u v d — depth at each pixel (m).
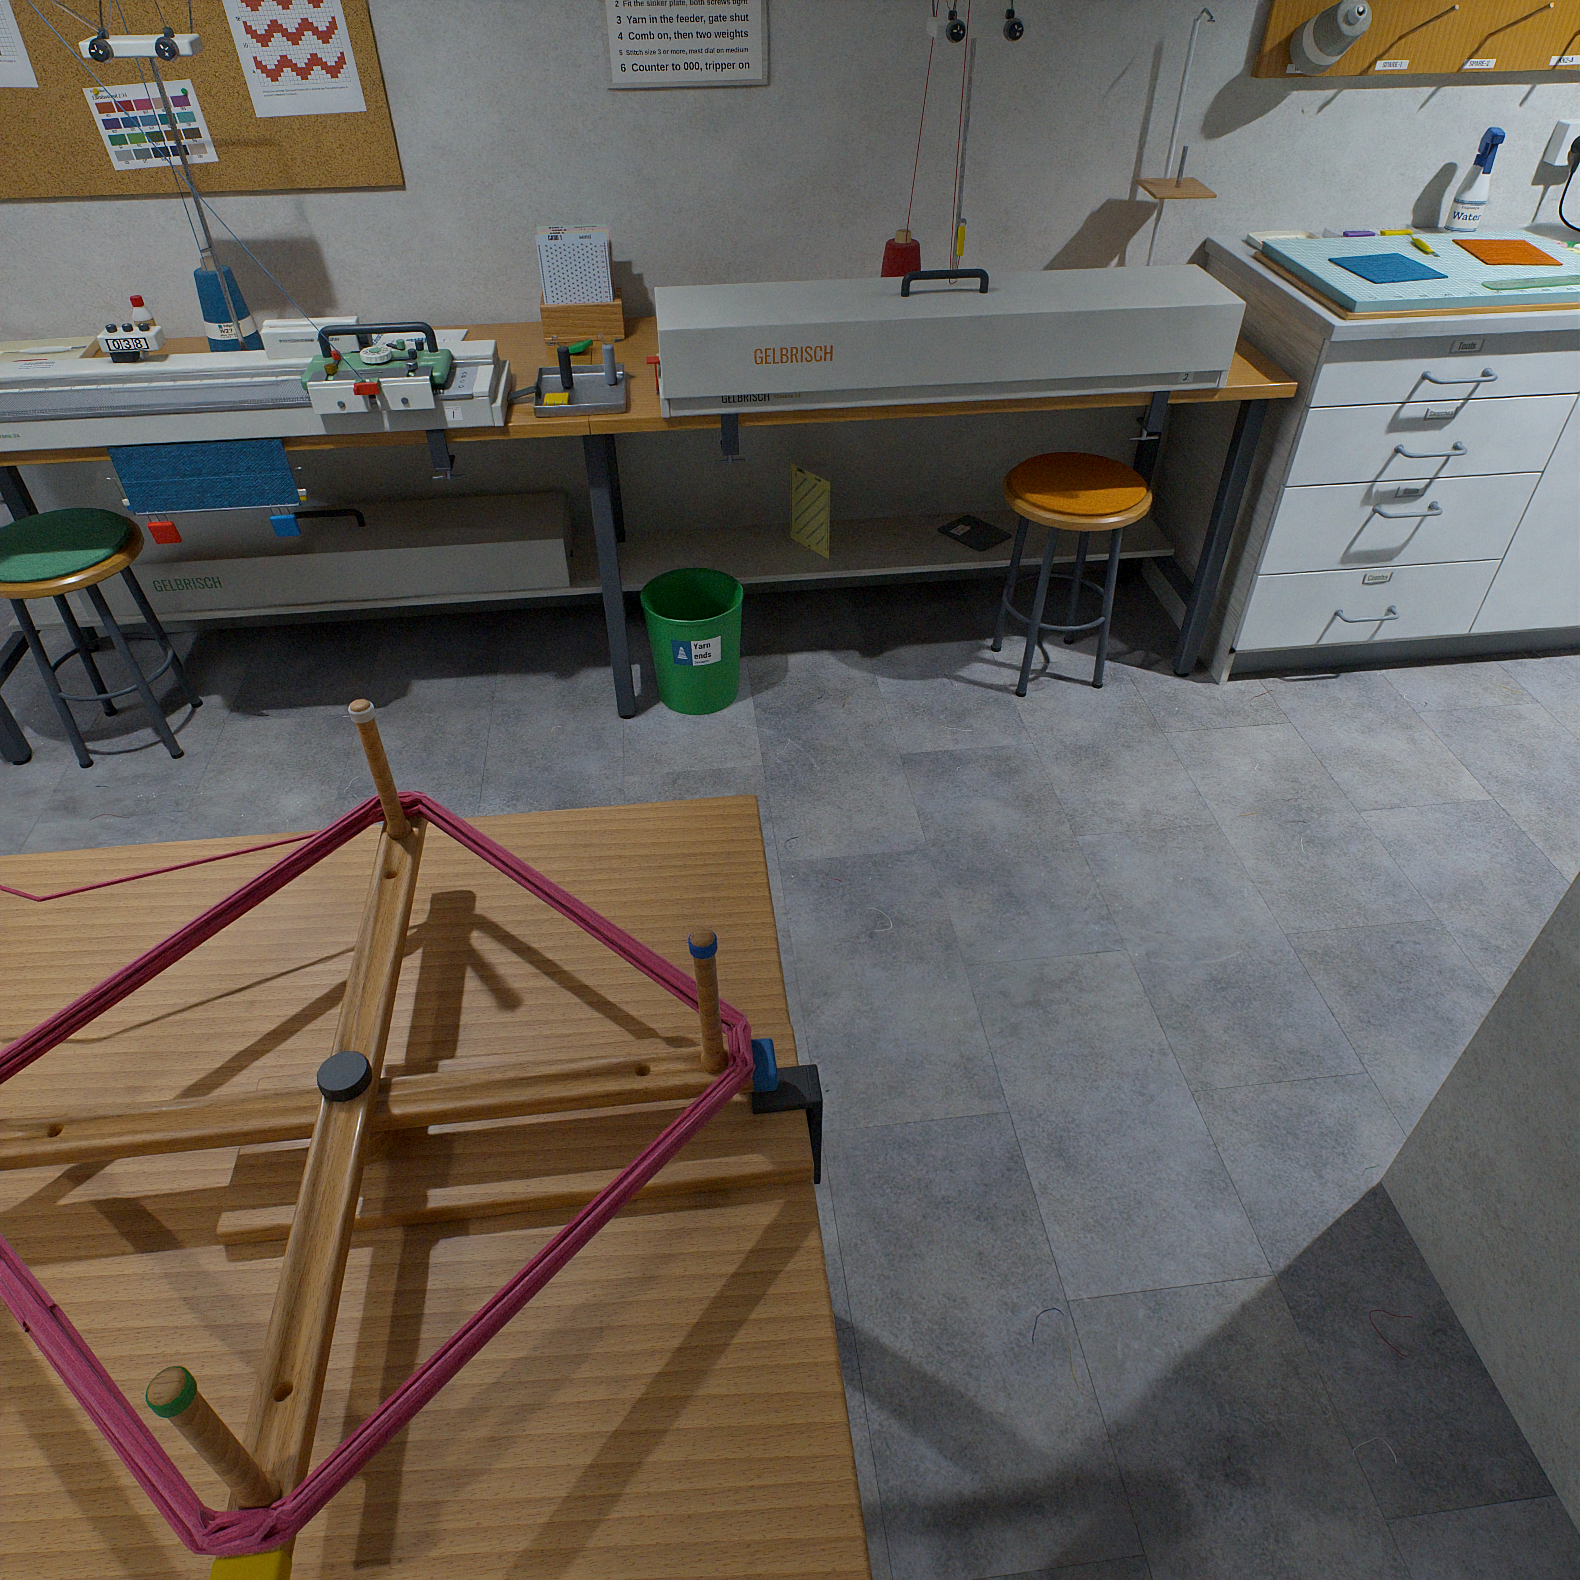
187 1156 0.781
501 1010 0.876
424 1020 0.869
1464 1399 1.476
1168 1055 1.887
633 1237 0.735
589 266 2.312
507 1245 0.732
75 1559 0.601
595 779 2.436
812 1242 0.732
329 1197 0.669
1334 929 2.099
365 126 2.213
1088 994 1.985
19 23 2.045
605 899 0.965
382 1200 0.737
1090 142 2.398
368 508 2.663
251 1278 0.716
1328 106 2.408
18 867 0.998
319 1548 0.604
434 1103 0.741
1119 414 2.811
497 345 2.374
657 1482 0.627
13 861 1.004
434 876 0.987
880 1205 1.686
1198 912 2.133
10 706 2.646
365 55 2.138
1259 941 2.077
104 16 2.053
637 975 0.902
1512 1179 1.425
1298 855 2.248
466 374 2.076
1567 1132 1.326
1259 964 2.036
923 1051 1.895
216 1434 0.496
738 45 2.202
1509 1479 1.405
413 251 2.379
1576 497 2.438
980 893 2.173
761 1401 0.659
